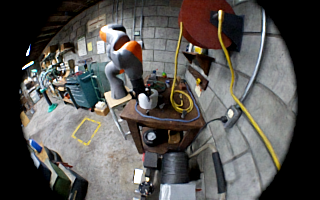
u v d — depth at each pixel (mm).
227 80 353
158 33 1043
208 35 242
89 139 1088
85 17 725
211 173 308
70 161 619
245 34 162
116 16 816
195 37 260
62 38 871
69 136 972
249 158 133
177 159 328
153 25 966
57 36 764
